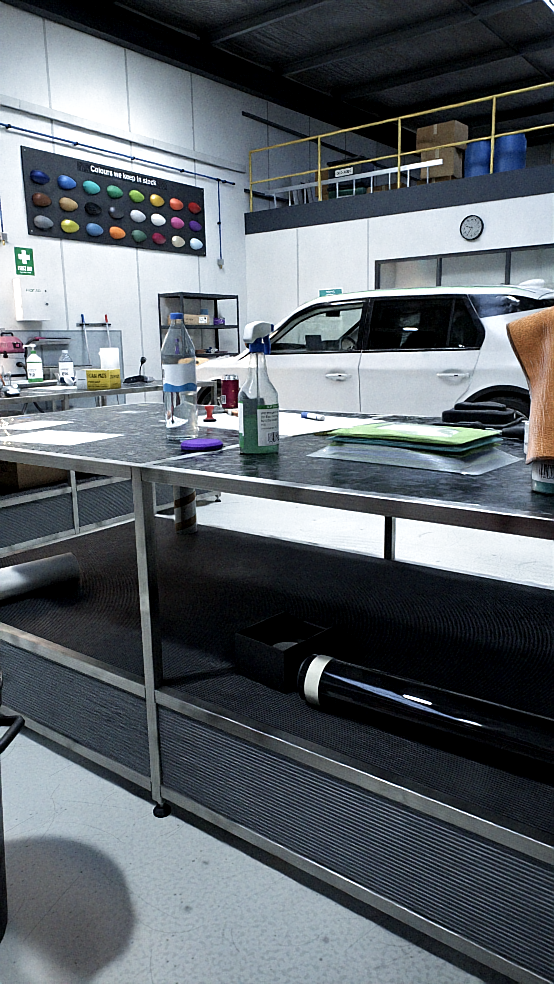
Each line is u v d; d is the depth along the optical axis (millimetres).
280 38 9827
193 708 1470
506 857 1097
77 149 8367
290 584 2190
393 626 1852
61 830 1569
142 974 1206
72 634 1843
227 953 1244
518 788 1178
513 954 1119
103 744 1702
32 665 1833
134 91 8950
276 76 10984
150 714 1561
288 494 1218
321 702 1416
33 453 1651
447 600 2028
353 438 1455
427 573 2266
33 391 3913
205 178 10139
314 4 8581
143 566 1485
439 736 1270
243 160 10754
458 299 5268
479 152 9068
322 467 1381
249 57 10485
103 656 1708
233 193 10653
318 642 1575
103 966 1223
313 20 9278
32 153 7878
